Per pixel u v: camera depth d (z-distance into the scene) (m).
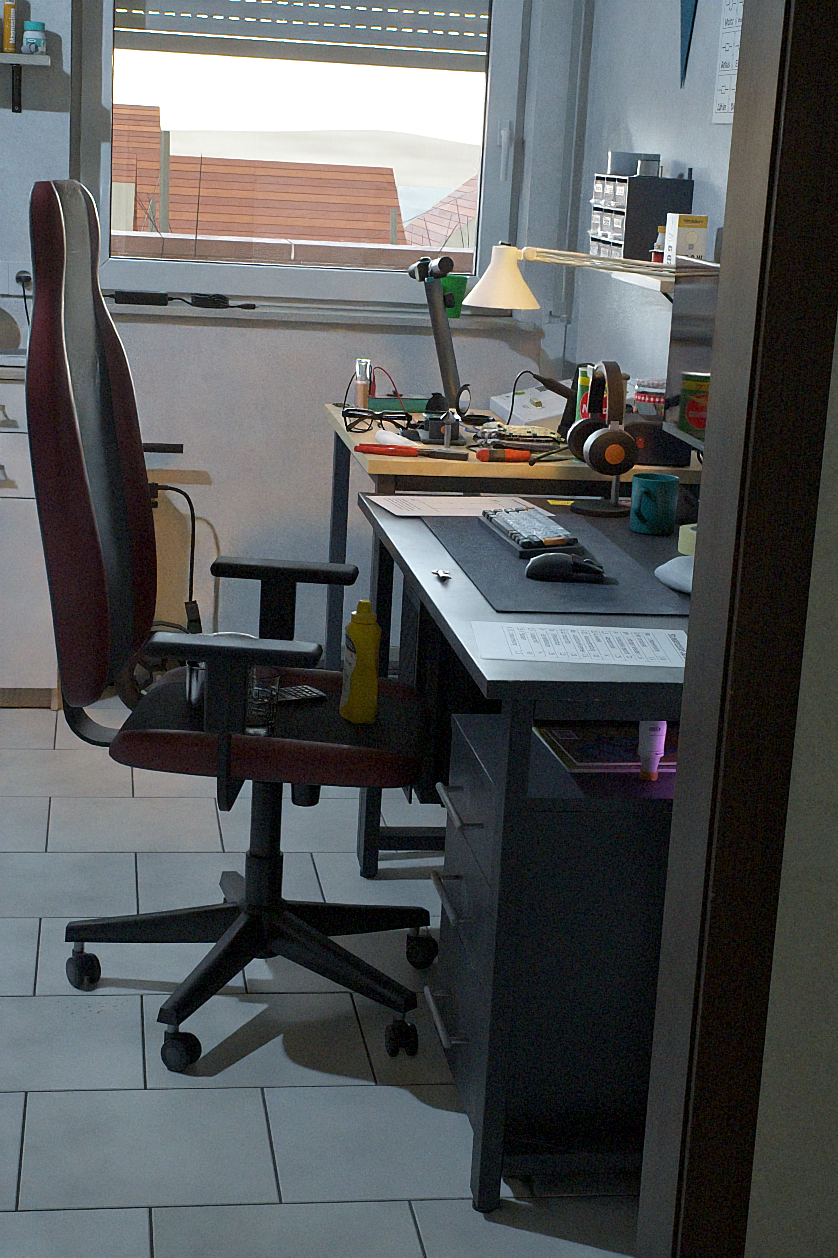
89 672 3.091
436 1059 3.214
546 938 2.745
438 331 4.928
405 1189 2.812
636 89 4.786
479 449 3.924
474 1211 2.765
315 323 5.213
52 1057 3.147
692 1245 1.985
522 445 3.976
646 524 3.590
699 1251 1.988
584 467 3.931
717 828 1.891
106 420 3.321
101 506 3.228
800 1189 2.006
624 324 4.849
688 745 1.973
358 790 4.514
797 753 1.900
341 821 4.303
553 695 2.577
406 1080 3.136
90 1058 3.151
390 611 3.852
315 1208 2.749
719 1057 1.943
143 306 5.110
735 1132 1.964
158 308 5.116
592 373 3.711
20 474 4.824
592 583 3.152
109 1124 2.947
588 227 5.228
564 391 4.101
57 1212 2.704
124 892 3.837
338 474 4.617
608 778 2.798
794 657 1.861
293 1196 2.777
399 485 3.914
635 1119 2.826
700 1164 1.966
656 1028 2.065
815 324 1.793
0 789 4.385
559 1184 2.850
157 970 3.492
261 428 5.254
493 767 2.817
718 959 1.920
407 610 3.746
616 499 3.782
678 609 3.005
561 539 3.318
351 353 5.244
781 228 1.769
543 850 2.715
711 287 3.572
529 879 2.721
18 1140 2.888
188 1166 2.841
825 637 1.878
